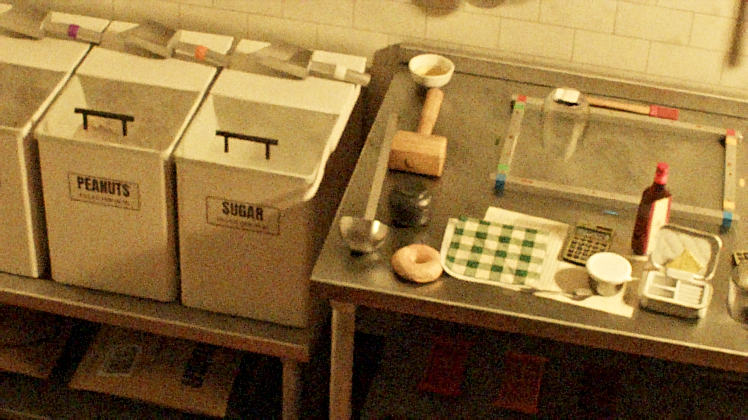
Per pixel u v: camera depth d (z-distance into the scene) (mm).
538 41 2963
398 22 3010
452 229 2585
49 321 3362
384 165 2632
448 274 2485
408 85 2969
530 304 2430
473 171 2734
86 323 3469
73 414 3222
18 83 3142
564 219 2626
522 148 2803
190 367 3214
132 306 2939
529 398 3158
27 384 3291
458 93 2953
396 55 3056
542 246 2556
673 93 2935
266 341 2879
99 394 3277
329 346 3445
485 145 2806
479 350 3304
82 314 2950
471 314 2427
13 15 3066
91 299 2950
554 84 2985
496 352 3301
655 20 2877
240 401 3188
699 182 2739
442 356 3269
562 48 2959
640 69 2946
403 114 2881
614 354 3311
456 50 3011
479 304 2425
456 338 3334
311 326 2915
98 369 3241
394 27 3019
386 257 2515
